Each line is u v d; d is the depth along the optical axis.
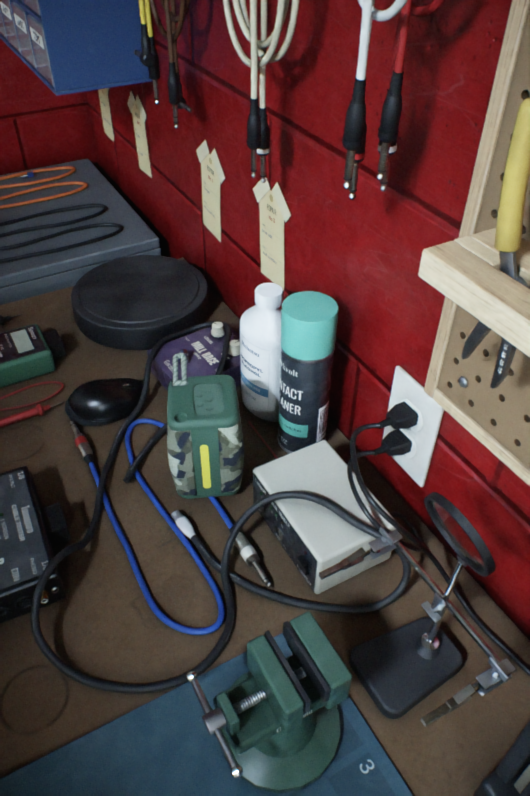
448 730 0.534
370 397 0.712
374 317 0.654
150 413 0.816
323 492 0.642
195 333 0.880
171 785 0.500
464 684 0.563
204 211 0.961
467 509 0.619
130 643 0.589
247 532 0.681
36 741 0.526
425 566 0.651
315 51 0.599
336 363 0.755
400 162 0.545
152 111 1.022
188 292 0.945
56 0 0.835
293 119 0.669
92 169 1.330
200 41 0.798
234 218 0.877
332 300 0.663
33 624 0.566
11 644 0.588
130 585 0.634
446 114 0.482
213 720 0.456
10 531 0.626
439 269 0.378
